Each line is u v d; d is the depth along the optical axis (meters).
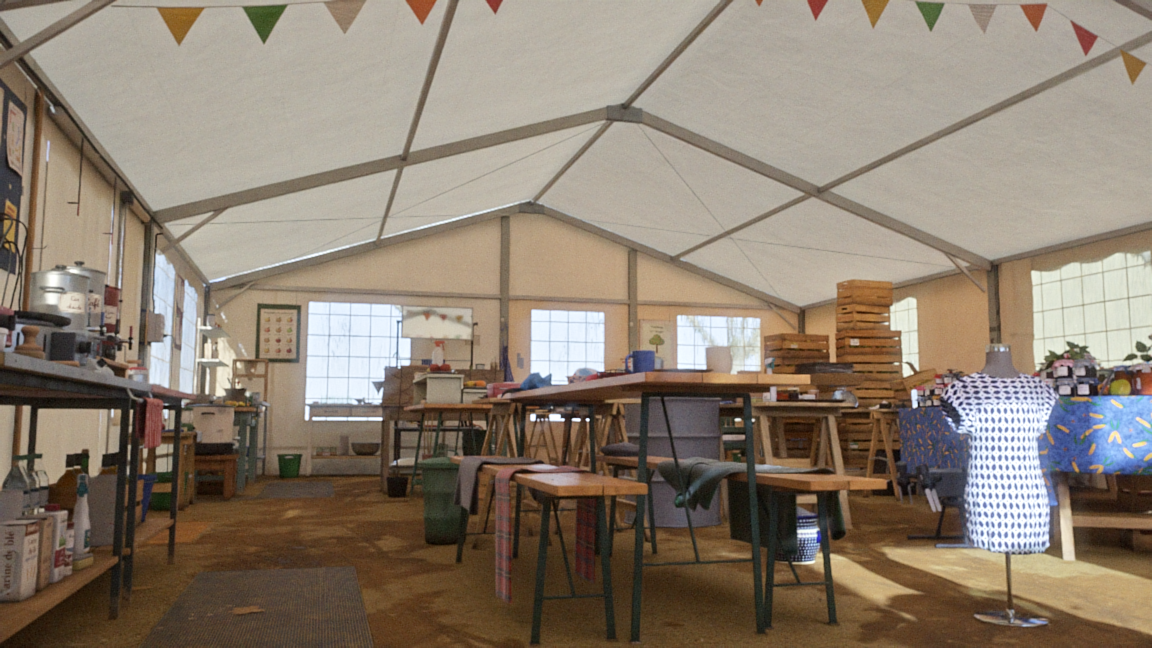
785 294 13.002
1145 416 4.215
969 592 3.504
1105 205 7.656
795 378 2.637
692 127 8.713
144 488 3.984
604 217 12.142
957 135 7.326
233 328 11.265
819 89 7.265
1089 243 8.352
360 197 9.177
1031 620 2.974
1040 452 4.296
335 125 6.642
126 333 6.718
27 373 2.027
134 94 5.058
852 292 9.833
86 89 4.829
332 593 3.448
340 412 10.752
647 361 2.995
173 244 7.406
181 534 5.243
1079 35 5.186
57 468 5.095
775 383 2.619
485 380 8.464
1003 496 2.970
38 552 2.378
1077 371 4.368
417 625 2.903
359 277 11.732
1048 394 3.083
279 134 6.449
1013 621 2.956
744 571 3.980
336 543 4.865
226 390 9.091
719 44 7.113
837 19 6.308
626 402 4.927
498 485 3.083
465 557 4.370
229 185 7.398
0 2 3.571
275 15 3.998
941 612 3.130
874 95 7.096
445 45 5.795
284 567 4.058
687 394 2.795
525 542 4.911
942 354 10.306
